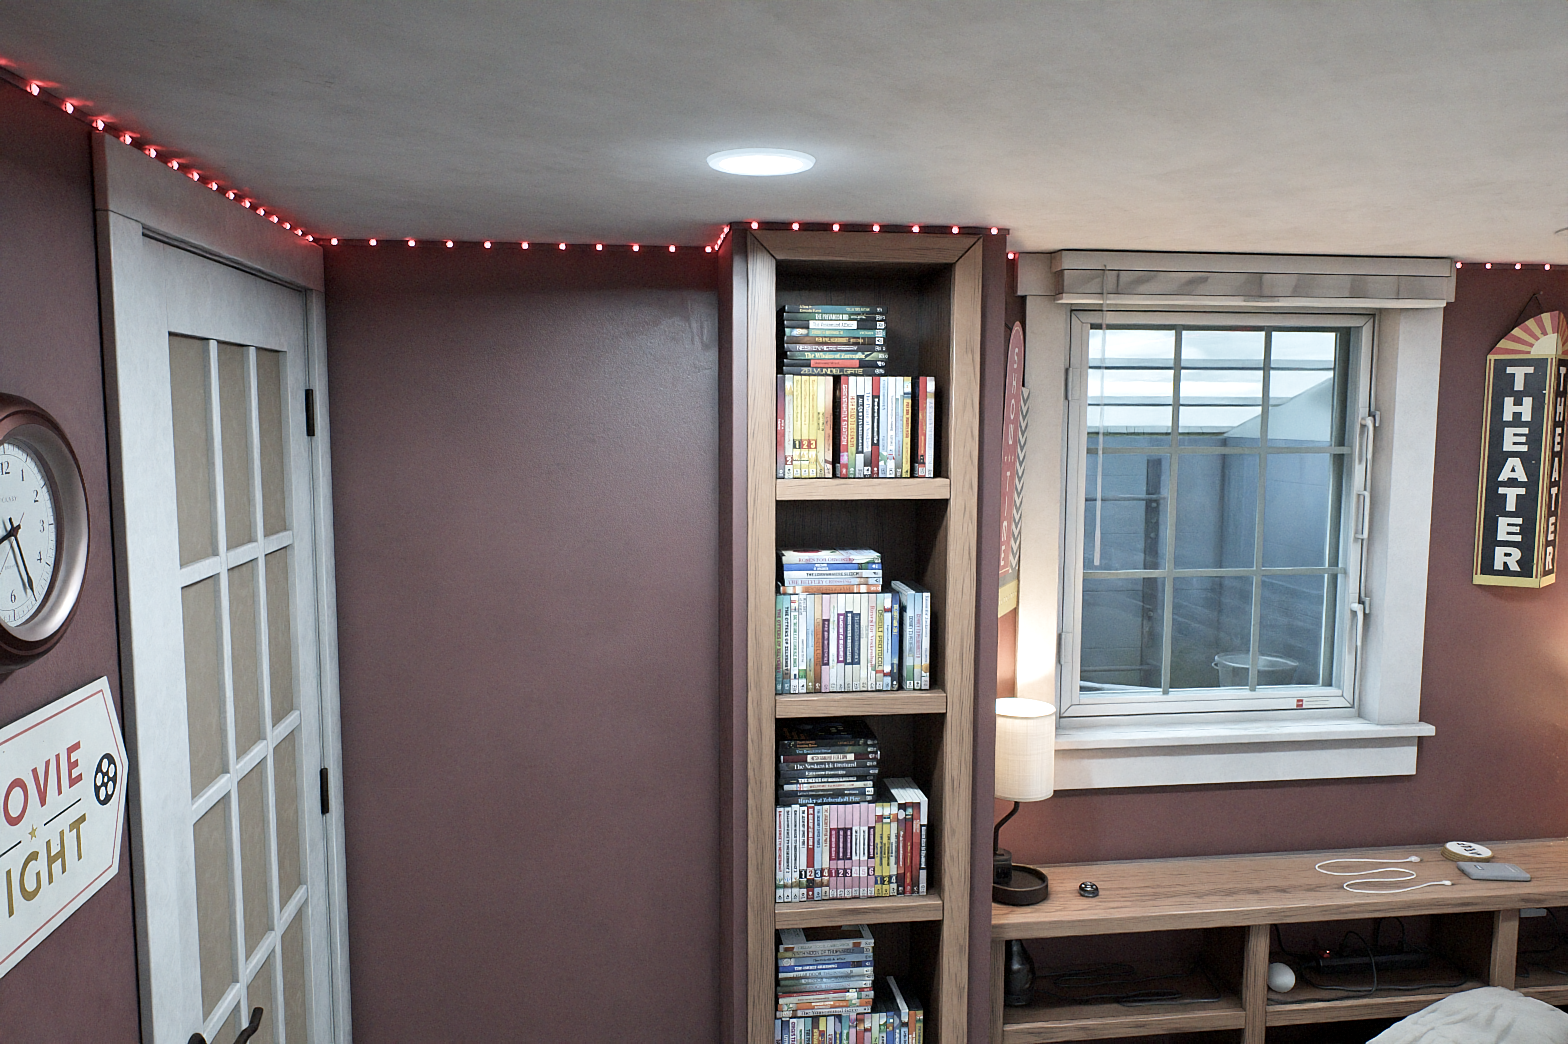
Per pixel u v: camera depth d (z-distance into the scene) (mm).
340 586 2284
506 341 2279
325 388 2220
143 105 1247
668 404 2334
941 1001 2189
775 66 1100
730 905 2185
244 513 1850
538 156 1493
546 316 2285
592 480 2329
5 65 1103
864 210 1889
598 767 2390
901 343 2304
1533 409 2529
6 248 1116
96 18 969
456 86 1170
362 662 2305
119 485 1332
